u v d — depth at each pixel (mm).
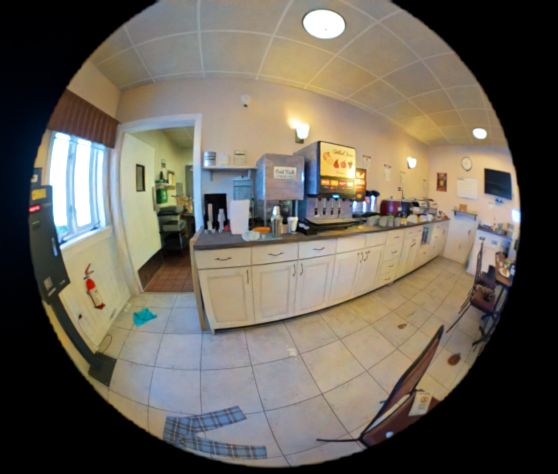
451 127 1367
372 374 719
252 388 727
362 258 1447
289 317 1452
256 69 1263
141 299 1462
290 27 676
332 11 421
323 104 1745
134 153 1499
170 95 1236
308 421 453
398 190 2416
